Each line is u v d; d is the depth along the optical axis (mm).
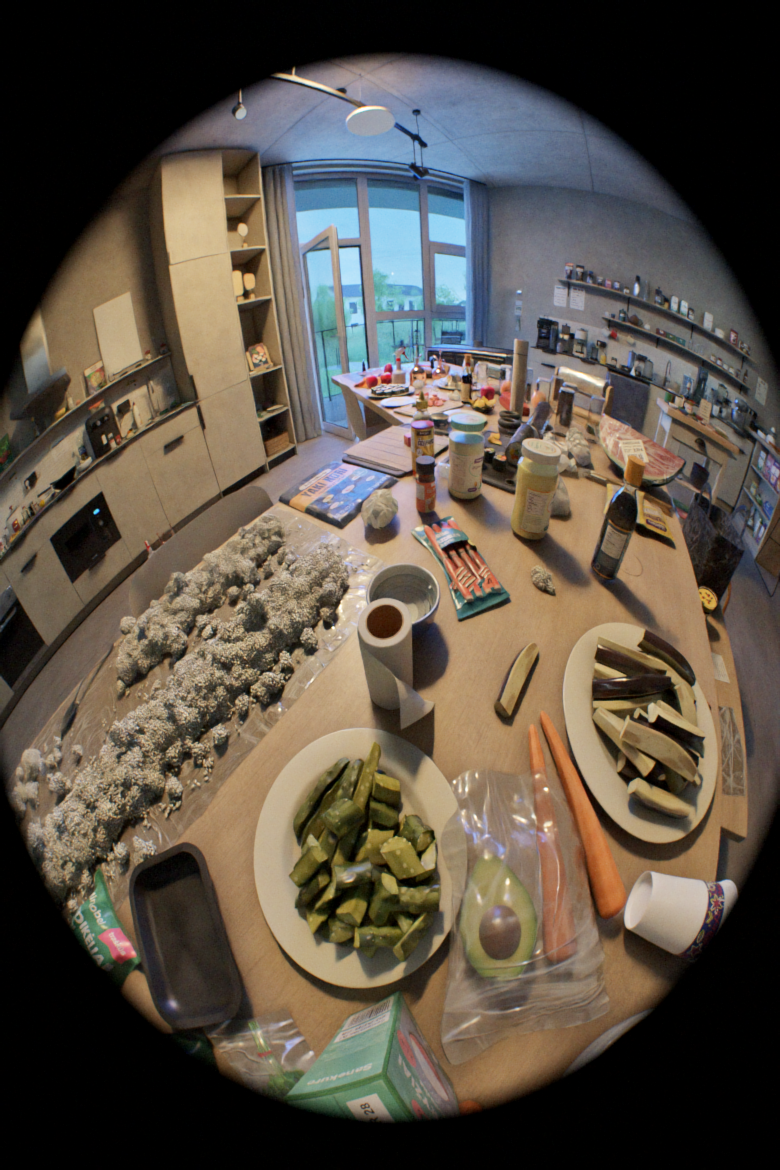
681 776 187
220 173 1156
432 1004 141
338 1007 140
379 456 825
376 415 2249
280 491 2590
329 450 3187
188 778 277
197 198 1155
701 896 94
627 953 124
